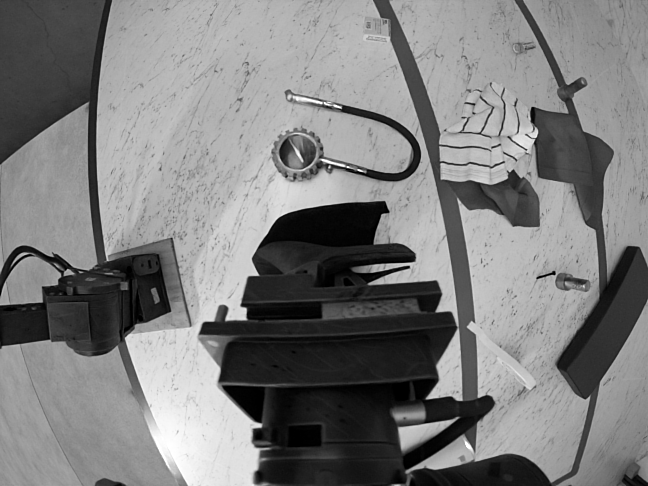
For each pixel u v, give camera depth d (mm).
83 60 938
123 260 326
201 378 403
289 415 83
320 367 91
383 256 158
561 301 362
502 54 353
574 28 333
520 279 367
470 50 358
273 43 378
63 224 1317
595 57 332
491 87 336
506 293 369
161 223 398
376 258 156
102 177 404
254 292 117
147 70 393
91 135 407
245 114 385
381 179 364
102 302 231
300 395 88
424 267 376
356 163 377
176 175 394
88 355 222
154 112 394
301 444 80
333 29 371
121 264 327
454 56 360
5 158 1338
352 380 86
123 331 278
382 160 375
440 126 368
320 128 379
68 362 1354
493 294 371
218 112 387
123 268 327
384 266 380
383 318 101
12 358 1420
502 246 367
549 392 367
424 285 111
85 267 1312
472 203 362
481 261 371
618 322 315
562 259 360
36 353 1383
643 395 344
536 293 365
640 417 344
